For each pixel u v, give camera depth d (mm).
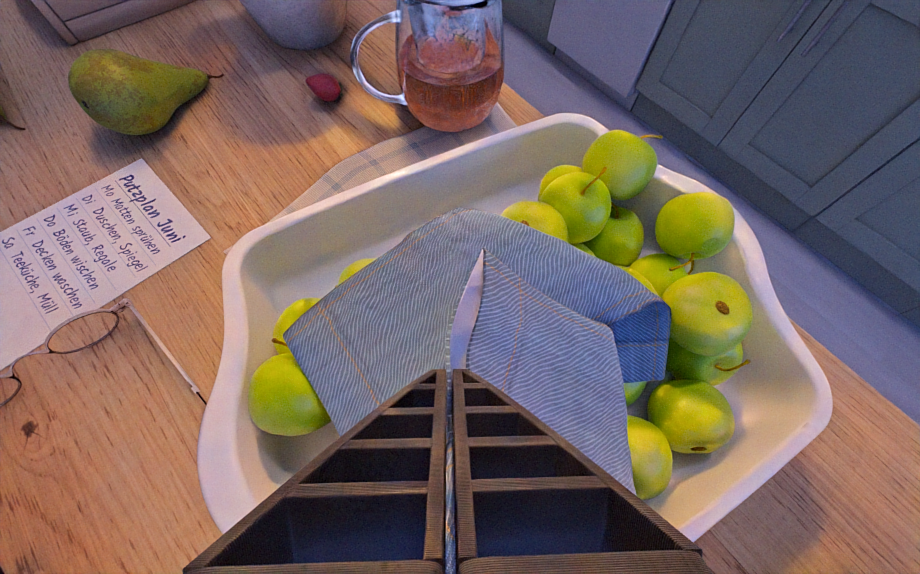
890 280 1284
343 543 76
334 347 184
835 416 261
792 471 245
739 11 1153
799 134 1206
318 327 186
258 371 185
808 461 248
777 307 228
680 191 261
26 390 245
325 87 345
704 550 225
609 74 1567
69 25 372
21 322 263
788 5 1064
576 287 187
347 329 186
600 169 241
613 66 1535
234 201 313
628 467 168
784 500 238
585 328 176
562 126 283
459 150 262
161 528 218
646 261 250
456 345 137
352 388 181
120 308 254
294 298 262
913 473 248
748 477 189
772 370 231
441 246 200
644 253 294
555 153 304
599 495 76
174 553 213
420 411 104
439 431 94
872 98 1037
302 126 351
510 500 76
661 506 207
